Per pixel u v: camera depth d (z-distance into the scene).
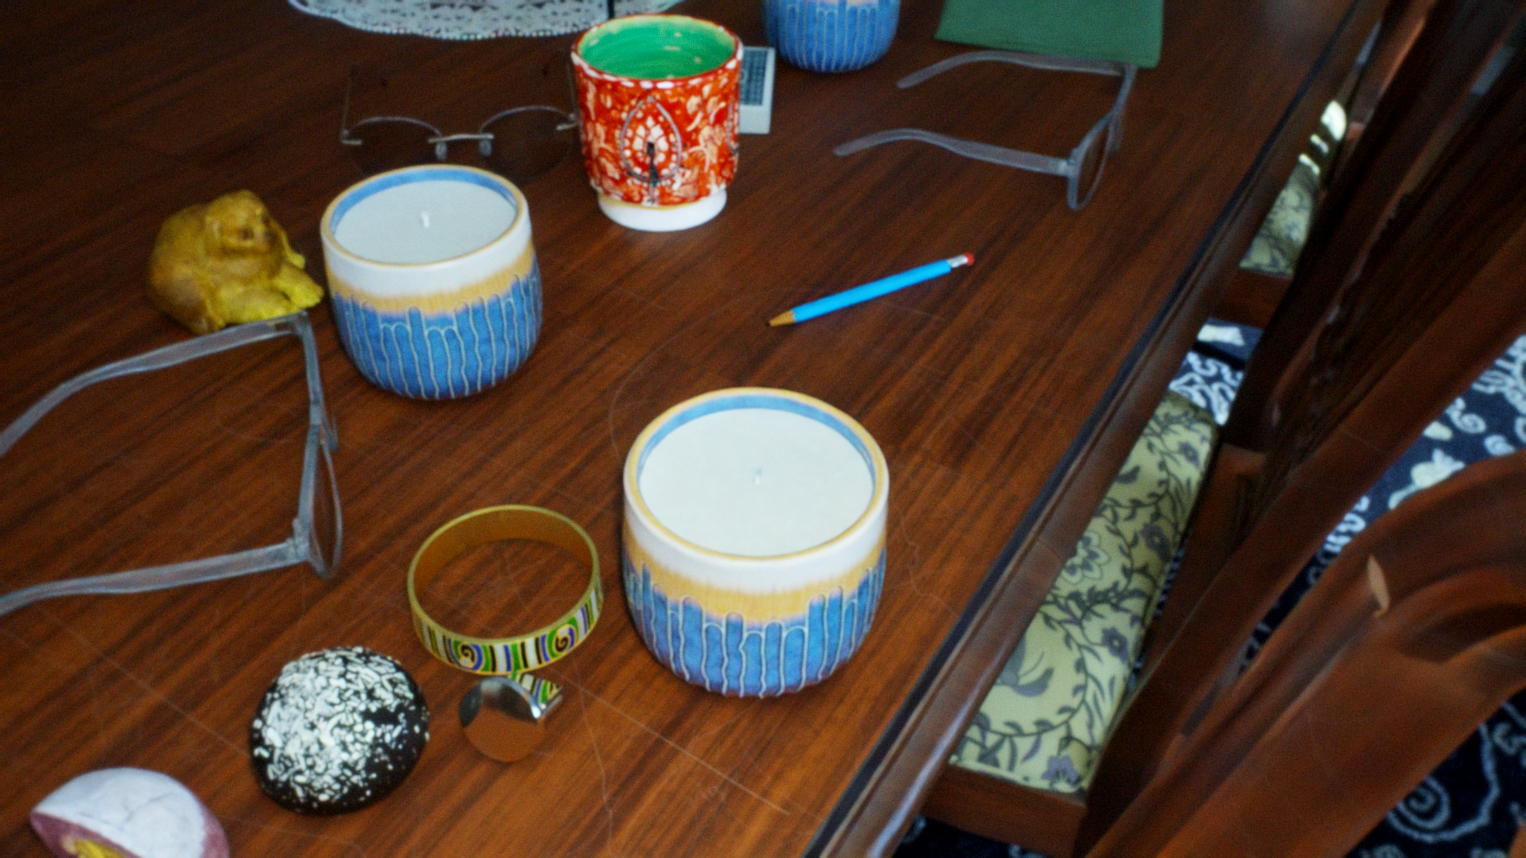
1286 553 0.604
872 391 0.553
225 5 0.874
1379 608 0.254
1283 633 0.283
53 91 0.767
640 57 0.661
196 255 0.564
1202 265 0.669
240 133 0.726
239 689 0.421
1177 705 0.707
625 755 0.406
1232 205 0.703
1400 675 0.249
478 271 0.498
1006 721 0.812
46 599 0.449
